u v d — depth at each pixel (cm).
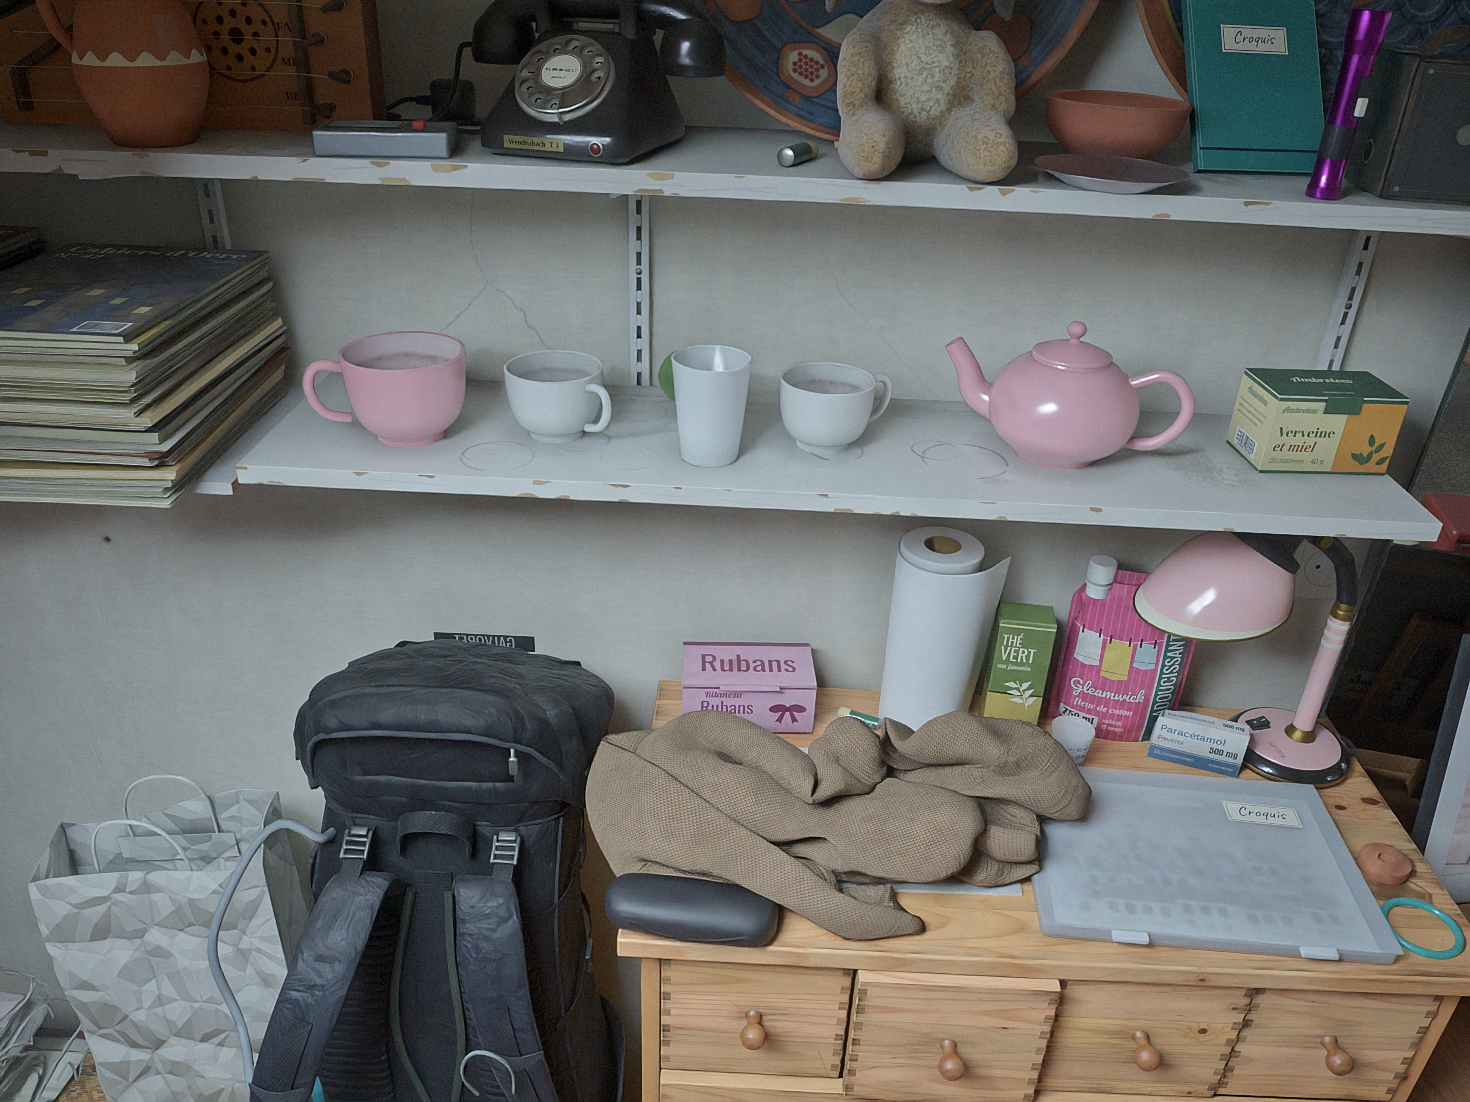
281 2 89.9
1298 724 125.8
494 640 132.2
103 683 142.2
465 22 103.5
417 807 114.1
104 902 129.7
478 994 111.4
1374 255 110.6
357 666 117.2
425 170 85.4
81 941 131.6
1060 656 128.6
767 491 97.4
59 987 171.1
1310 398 100.9
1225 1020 105.2
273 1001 140.6
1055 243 111.3
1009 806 111.6
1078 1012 105.3
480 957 110.9
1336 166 84.2
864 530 127.6
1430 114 83.3
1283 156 93.5
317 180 86.0
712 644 131.4
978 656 126.2
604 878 155.2
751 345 117.6
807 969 104.0
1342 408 101.3
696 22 87.2
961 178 86.8
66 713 144.9
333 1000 106.0
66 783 150.7
